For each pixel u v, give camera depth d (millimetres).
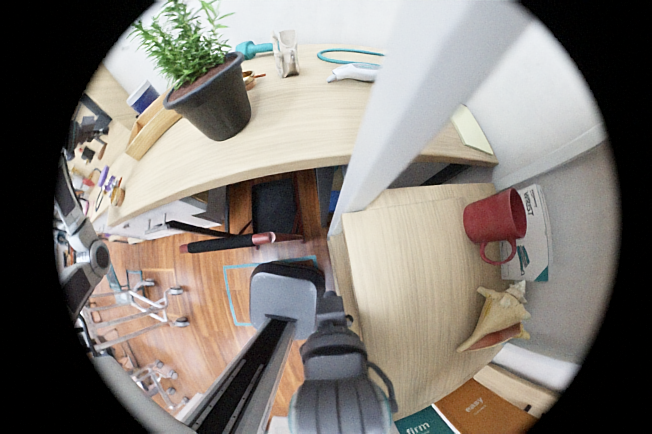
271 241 353
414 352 164
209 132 140
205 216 684
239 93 124
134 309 555
